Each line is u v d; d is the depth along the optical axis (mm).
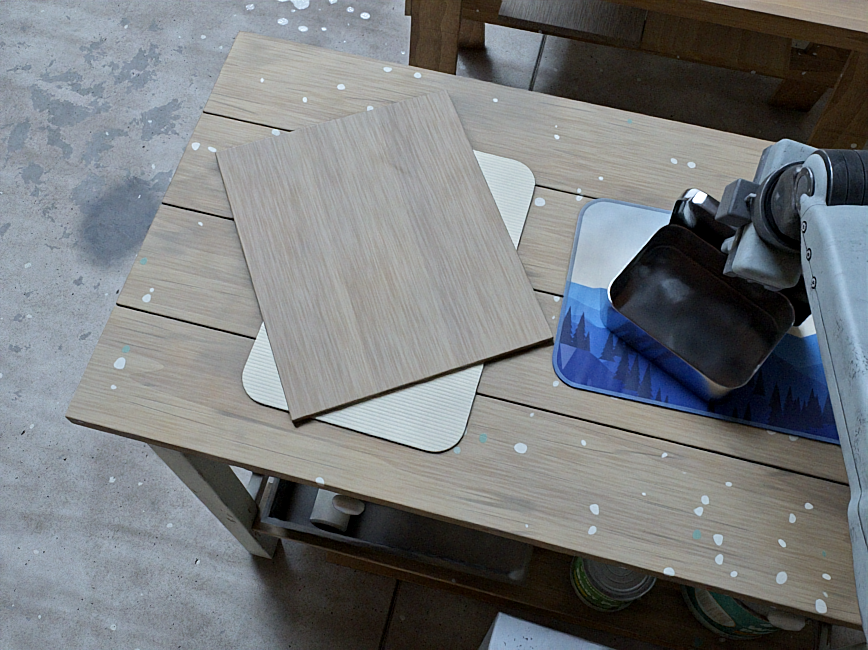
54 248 1866
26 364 1757
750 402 879
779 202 667
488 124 1021
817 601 803
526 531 828
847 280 551
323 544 1390
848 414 529
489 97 1037
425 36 1634
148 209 1907
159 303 925
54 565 1596
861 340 529
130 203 1913
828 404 878
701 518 834
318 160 989
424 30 1625
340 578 1588
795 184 630
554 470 853
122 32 2110
